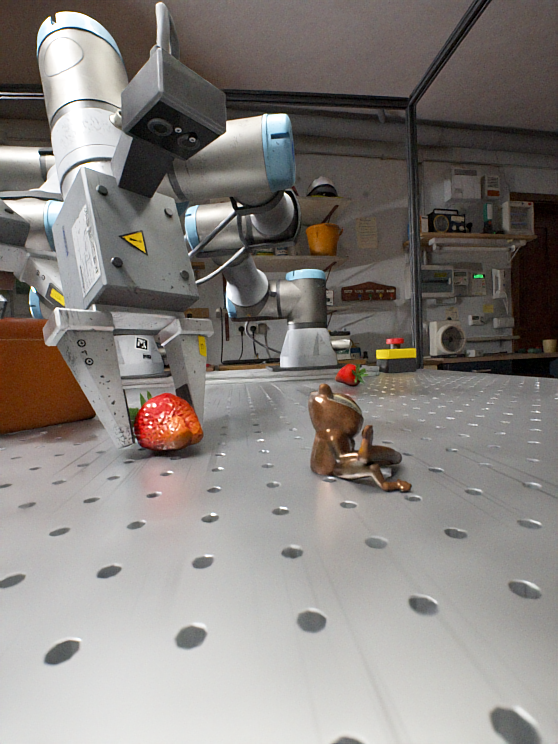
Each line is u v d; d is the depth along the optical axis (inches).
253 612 2.93
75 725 2.04
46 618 2.94
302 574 3.41
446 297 94.25
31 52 65.34
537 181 101.09
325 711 2.08
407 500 5.15
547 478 5.49
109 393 7.43
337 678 2.29
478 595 3.00
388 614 2.84
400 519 4.42
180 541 4.13
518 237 90.34
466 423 9.66
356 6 59.61
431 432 8.84
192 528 4.44
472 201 96.15
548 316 111.04
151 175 8.48
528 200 100.42
